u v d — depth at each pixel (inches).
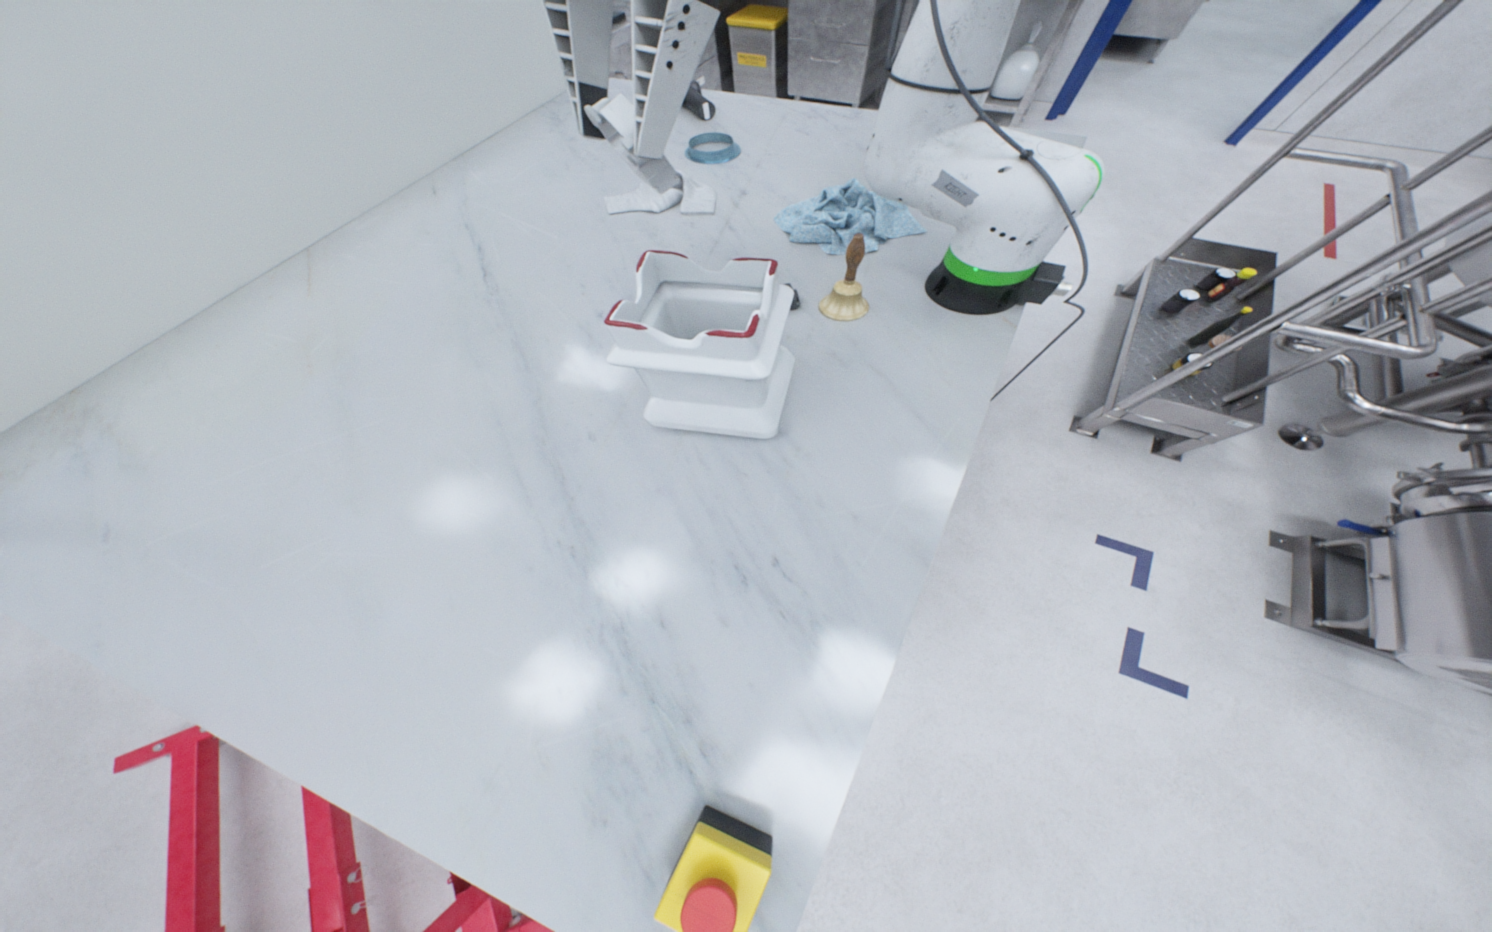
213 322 29.51
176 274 28.37
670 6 7.56
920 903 37.96
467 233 33.72
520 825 15.58
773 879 14.66
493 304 29.53
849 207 32.33
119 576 20.72
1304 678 45.51
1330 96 85.35
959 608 50.06
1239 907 37.22
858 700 17.19
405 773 16.46
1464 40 74.01
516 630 18.92
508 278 30.85
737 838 14.34
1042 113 104.60
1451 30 73.58
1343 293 73.29
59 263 24.48
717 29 100.22
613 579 19.90
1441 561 37.71
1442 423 42.68
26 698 48.42
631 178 36.95
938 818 40.79
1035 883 38.36
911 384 24.98
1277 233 81.65
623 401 25.02
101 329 26.75
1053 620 49.10
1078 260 79.61
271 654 18.75
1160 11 109.89
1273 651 46.86
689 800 15.79
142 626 19.51
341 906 35.44
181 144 26.26
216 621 19.52
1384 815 39.90
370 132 33.65
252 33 26.71
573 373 26.21
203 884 36.83
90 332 26.44
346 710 17.58
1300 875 38.09
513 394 25.54
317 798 39.10
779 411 22.38
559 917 14.36
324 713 17.56
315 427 24.79
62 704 48.00
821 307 27.98
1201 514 54.76
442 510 21.92
